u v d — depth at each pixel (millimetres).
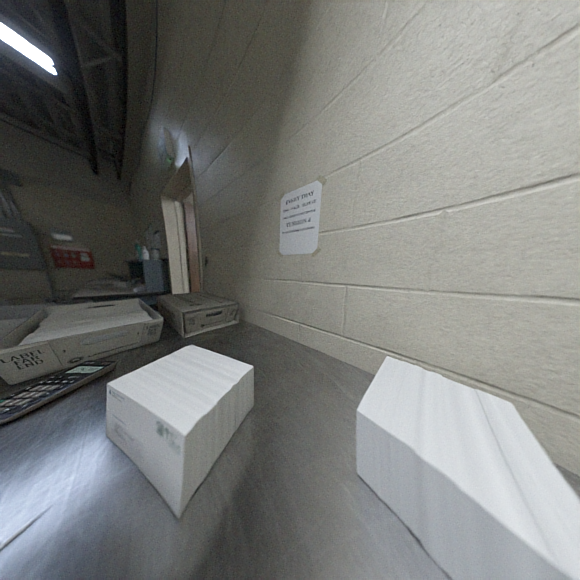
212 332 811
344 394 428
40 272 3294
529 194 339
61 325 655
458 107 386
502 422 283
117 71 2218
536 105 340
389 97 455
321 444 313
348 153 521
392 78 453
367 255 502
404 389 320
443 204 395
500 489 209
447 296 401
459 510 206
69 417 397
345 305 564
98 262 3671
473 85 377
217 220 1163
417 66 426
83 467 308
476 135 371
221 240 1152
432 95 409
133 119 2317
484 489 205
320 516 241
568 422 348
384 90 462
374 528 240
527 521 194
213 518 240
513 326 357
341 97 530
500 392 379
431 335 425
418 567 225
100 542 241
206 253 1356
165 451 253
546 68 339
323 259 606
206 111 1087
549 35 341
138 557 227
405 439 232
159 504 256
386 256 470
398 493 245
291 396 414
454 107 389
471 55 382
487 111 366
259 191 821
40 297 3321
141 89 1870
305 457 294
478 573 207
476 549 204
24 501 289
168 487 253
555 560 178
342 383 466
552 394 349
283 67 667
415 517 236
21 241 3119
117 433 324
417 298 434
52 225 3329
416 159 421
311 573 212
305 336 701
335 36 541
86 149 3480
